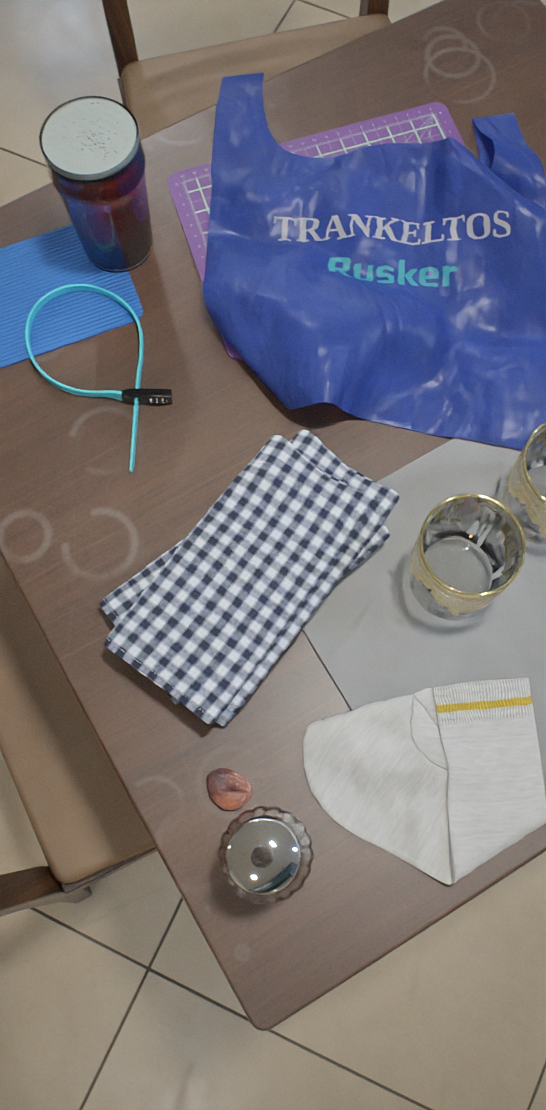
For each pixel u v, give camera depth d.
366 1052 1.386
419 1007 1.405
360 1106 1.365
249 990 0.725
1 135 1.862
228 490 0.797
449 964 1.423
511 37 0.996
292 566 0.776
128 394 0.854
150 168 0.944
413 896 0.746
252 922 0.740
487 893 1.453
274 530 0.784
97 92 1.893
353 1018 1.400
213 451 0.855
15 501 0.841
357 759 0.762
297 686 0.794
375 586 0.814
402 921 0.740
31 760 1.059
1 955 1.425
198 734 0.782
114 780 1.053
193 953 1.427
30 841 1.474
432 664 0.795
